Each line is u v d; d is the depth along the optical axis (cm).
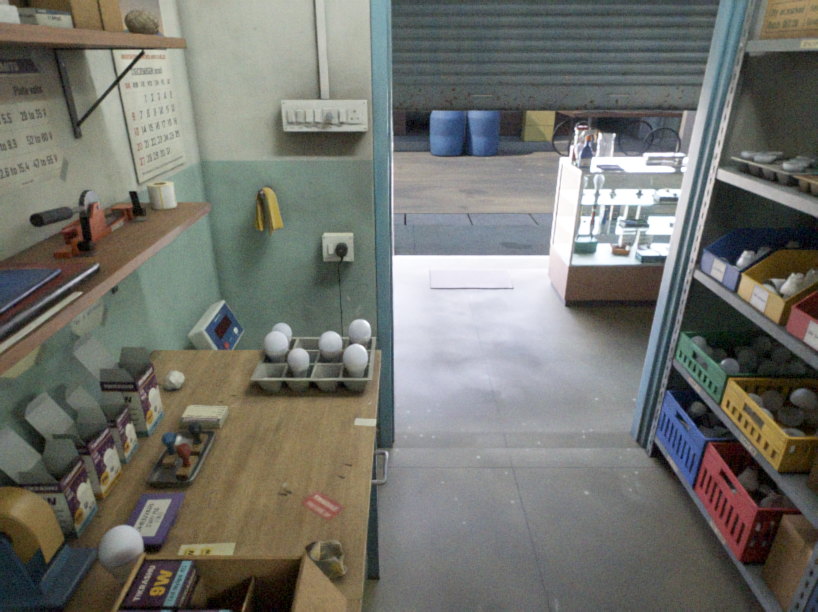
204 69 171.1
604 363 297.0
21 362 97.3
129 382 107.3
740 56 165.5
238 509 94.6
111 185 127.3
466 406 260.3
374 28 166.5
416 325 339.0
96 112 121.1
